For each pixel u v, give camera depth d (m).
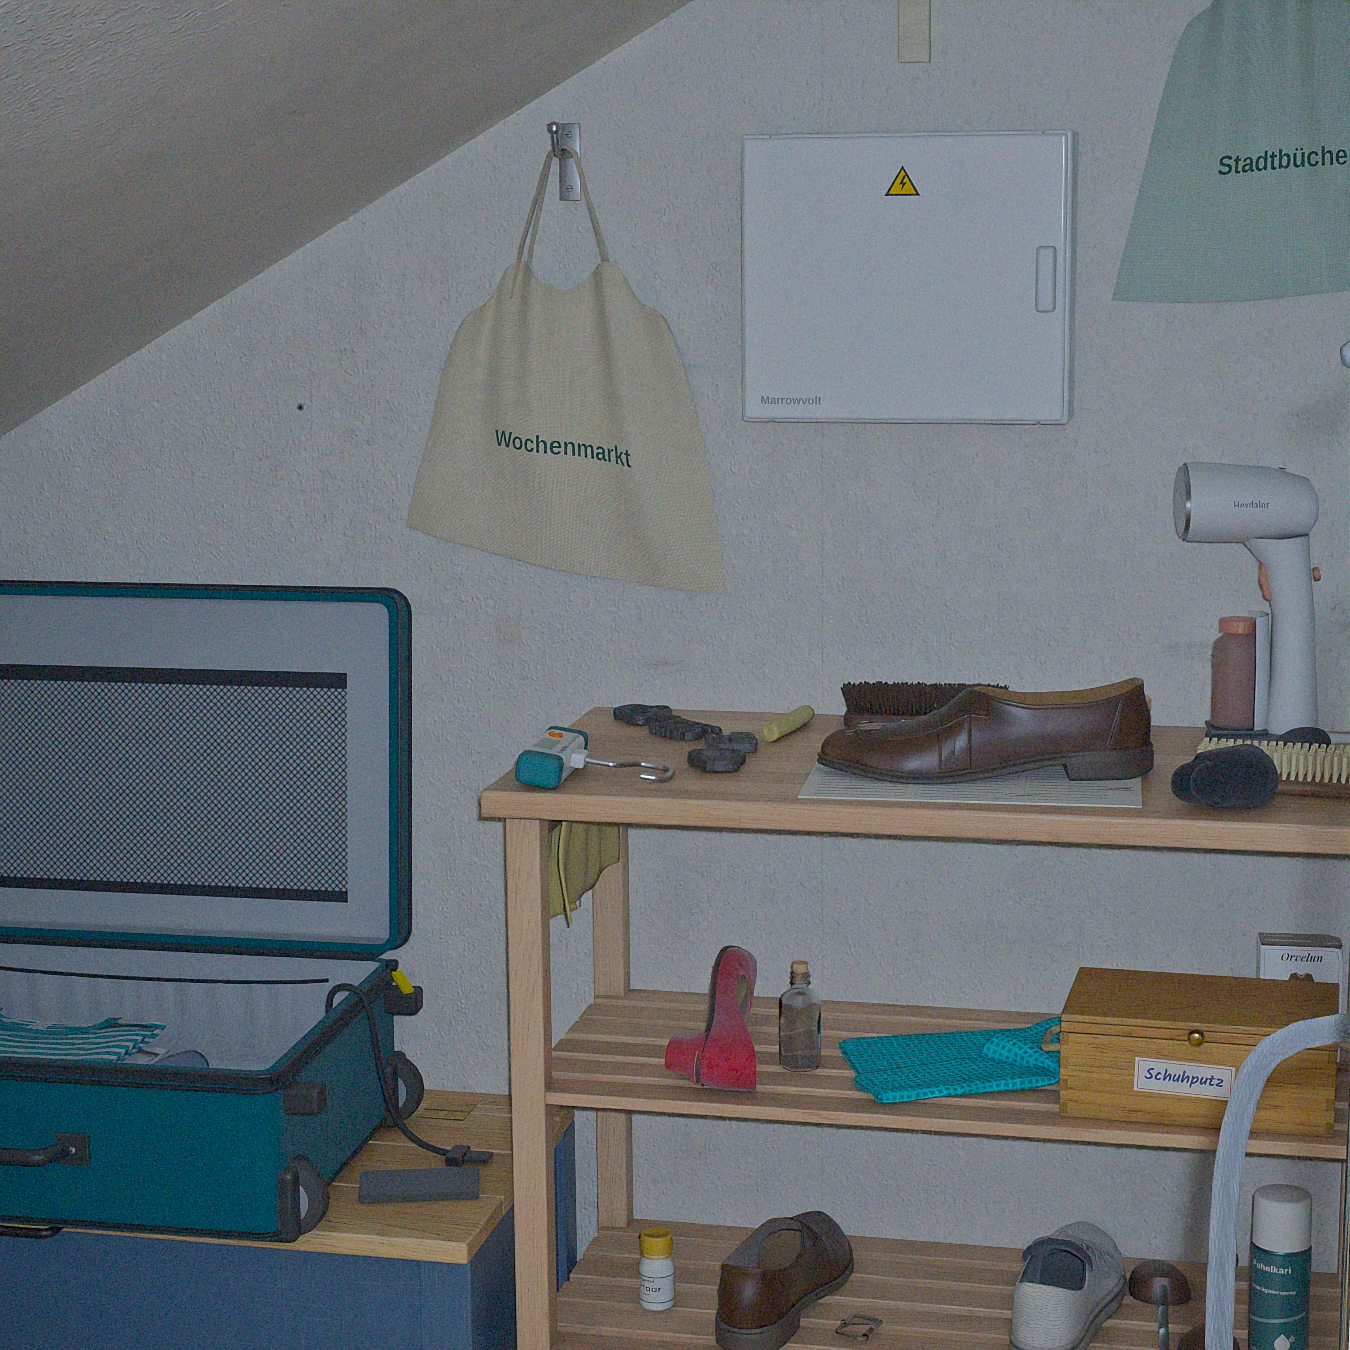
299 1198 2.359
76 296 2.289
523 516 2.608
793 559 2.591
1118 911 2.580
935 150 2.408
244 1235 2.348
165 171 2.026
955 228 2.416
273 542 2.712
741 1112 2.348
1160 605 2.518
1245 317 2.454
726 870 2.664
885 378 2.455
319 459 2.684
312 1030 2.444
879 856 2.625
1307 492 2.339
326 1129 2.466
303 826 2.722
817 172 2.436
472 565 2.668
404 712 2.677
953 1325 2.474
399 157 2.475
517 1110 2.392
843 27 2.490
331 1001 2.559
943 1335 2.463
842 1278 2.561
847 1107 2.338
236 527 2.718
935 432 2.538
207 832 2.743
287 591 2.666
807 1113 2.334
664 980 2.700
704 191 2.547
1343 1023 1.004
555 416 2.578
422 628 2.692
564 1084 2.407
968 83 2.473
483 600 2.671
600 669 2.656
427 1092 2.763
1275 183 2.396
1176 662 2.525
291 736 2.715
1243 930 2.556
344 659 2.698
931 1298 2.535
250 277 2.655
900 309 2.441
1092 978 2.394
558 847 2.555
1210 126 2.385
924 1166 2.672
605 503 2.591
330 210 2.543
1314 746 2.248
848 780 2.298
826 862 2.639
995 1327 2.468
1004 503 2.535
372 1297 2.421
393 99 2.219
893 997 2.648
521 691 2.680
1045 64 2.454
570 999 2.727
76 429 2.739
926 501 2.552
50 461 2.752
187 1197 2.356
